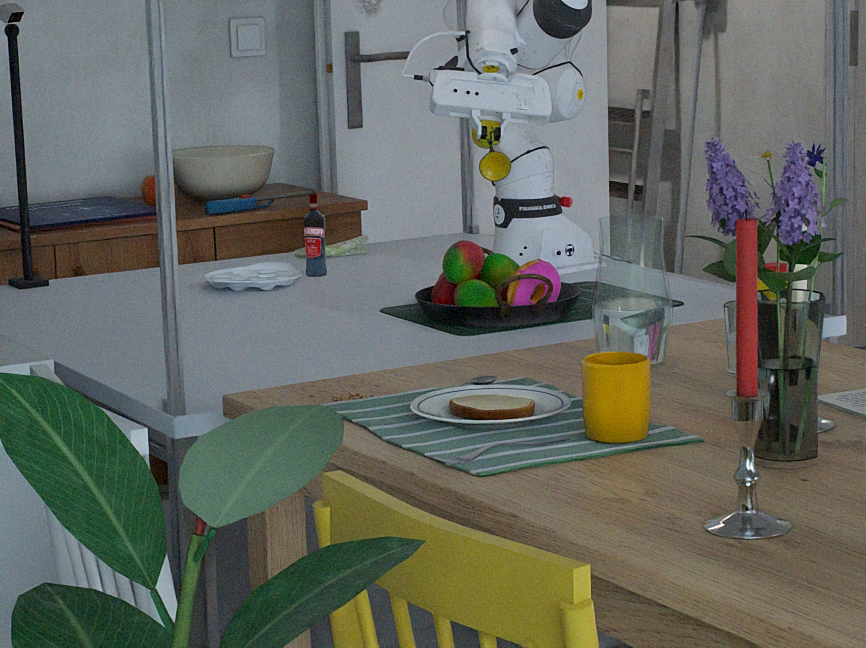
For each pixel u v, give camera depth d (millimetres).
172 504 3011
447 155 5089
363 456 2523
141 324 3621
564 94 3894
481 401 2659
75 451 1296
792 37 6268
